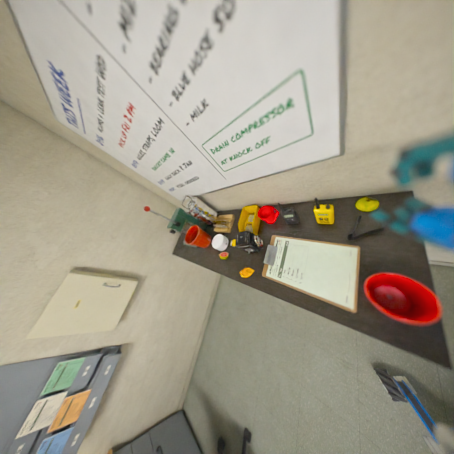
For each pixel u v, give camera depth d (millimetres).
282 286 549
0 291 667
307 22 215
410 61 225
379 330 352
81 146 844
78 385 823
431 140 135
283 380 1015
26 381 718
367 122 313
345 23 206
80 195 872
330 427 798
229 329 1460
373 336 354
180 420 1283
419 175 161
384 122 304
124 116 504
